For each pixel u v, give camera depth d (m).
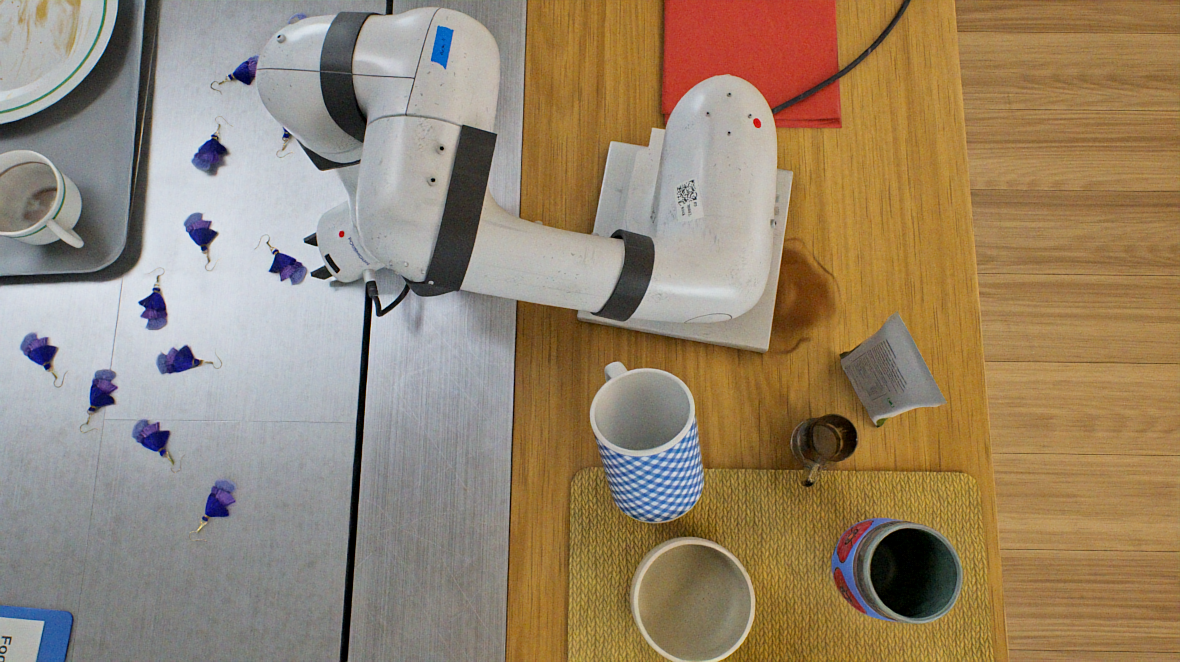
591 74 0.939
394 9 0.956
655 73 0.939
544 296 0.577
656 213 0.761
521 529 0.838
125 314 0.886
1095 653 1.677
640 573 0.767
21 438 0.860
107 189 0.911
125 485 0.850
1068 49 1.949
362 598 0.824
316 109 0.588
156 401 0.867
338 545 0.836
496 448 0.853
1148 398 1.781
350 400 0.866
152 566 0.833
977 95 1.927
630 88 0.936
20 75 0.934
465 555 0.832
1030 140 1.903
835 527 0.832
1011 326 1.815
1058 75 1.936
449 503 0.842
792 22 0.945
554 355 0.874
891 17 0.951
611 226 0.885
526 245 0.550
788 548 0.829
